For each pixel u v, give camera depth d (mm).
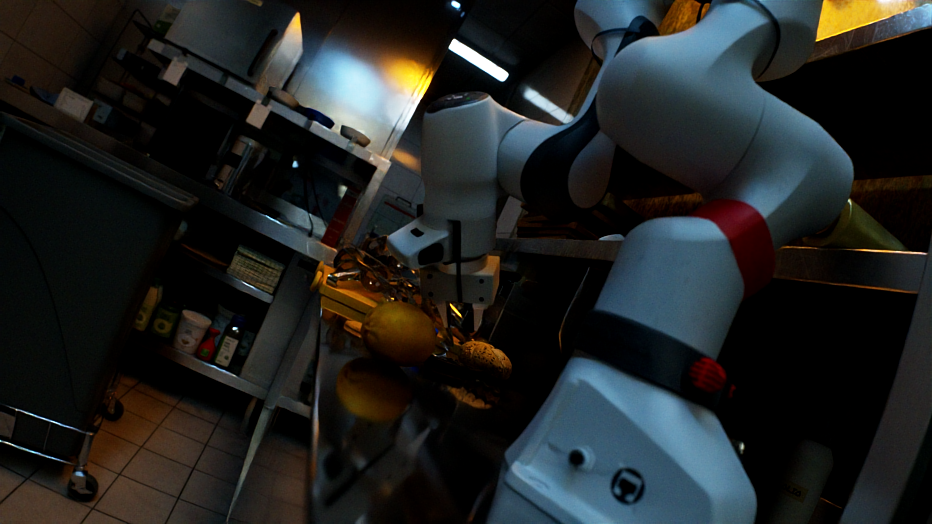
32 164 805
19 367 851
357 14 2501
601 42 479
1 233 796
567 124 459
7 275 814
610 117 363
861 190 681
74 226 877
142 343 1664
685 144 342
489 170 490
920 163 544
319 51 2453
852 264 373
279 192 2452
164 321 1718
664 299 315
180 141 3135
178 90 2221
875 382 545
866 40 435
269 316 1831
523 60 3192
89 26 1881
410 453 274
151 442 1398
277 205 2453
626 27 458
